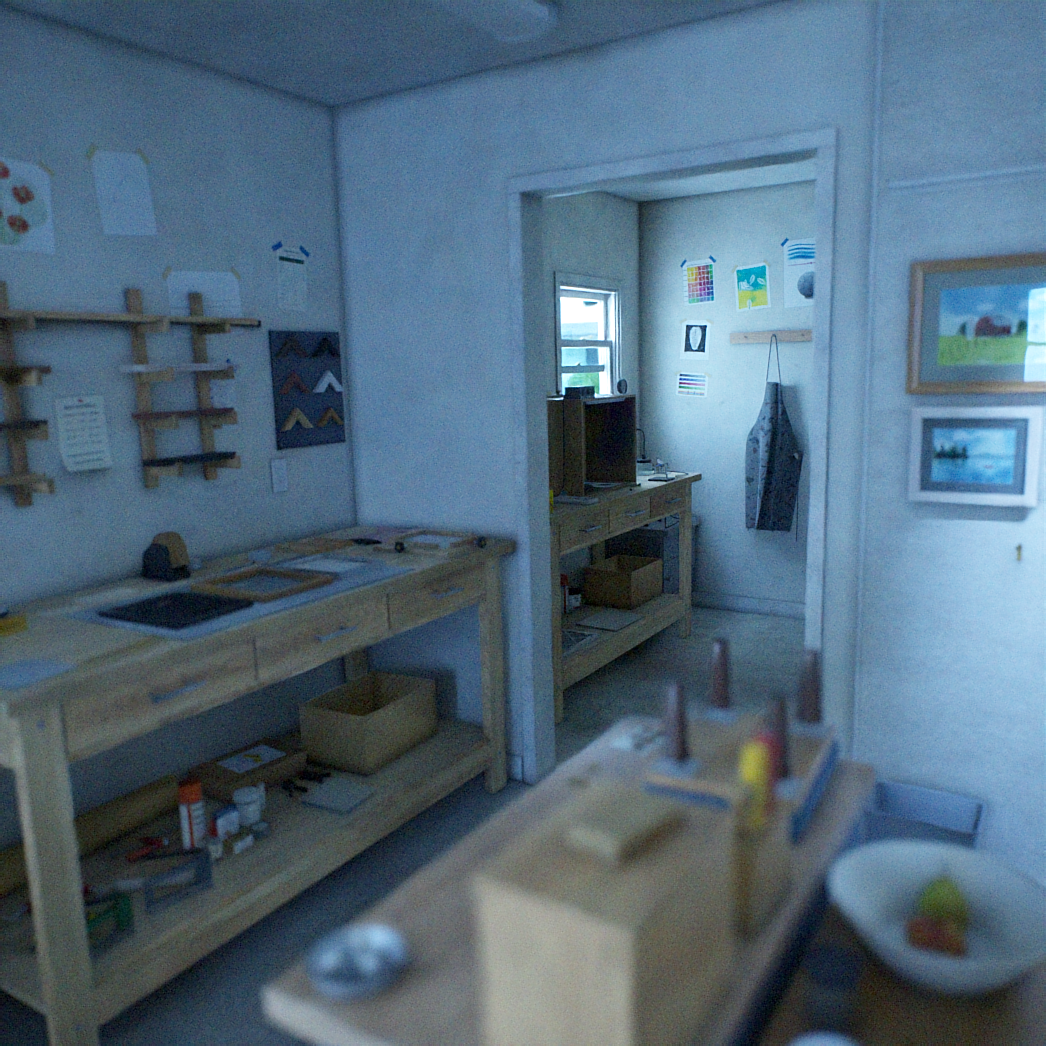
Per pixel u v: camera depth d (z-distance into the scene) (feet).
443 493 11.063
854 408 8.384
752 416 17.575
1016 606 7.812
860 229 8.117
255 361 10.300
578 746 12.048
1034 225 7.308
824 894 4.373
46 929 6.172
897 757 8.548
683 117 8.796
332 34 8.633
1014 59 7.203
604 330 17.760
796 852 4.192
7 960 6.870
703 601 18.688
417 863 9.304
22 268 8.048
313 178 10.846
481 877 2.852
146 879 7.397
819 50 8.064
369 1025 3.162
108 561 8.940
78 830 8.239
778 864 3.779
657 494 15.155
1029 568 7.714
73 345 8.490
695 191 17.108
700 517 18.468
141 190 8.964
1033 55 7.134
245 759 9.758
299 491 10.998
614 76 9.096
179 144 9.290
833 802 4.654
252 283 10.190
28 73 7.978
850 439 8.446
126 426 9.004
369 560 9.324
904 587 8.274
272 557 9.937
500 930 2.846
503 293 10.172
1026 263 7.316
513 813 4.635
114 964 6.787
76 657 6.560
